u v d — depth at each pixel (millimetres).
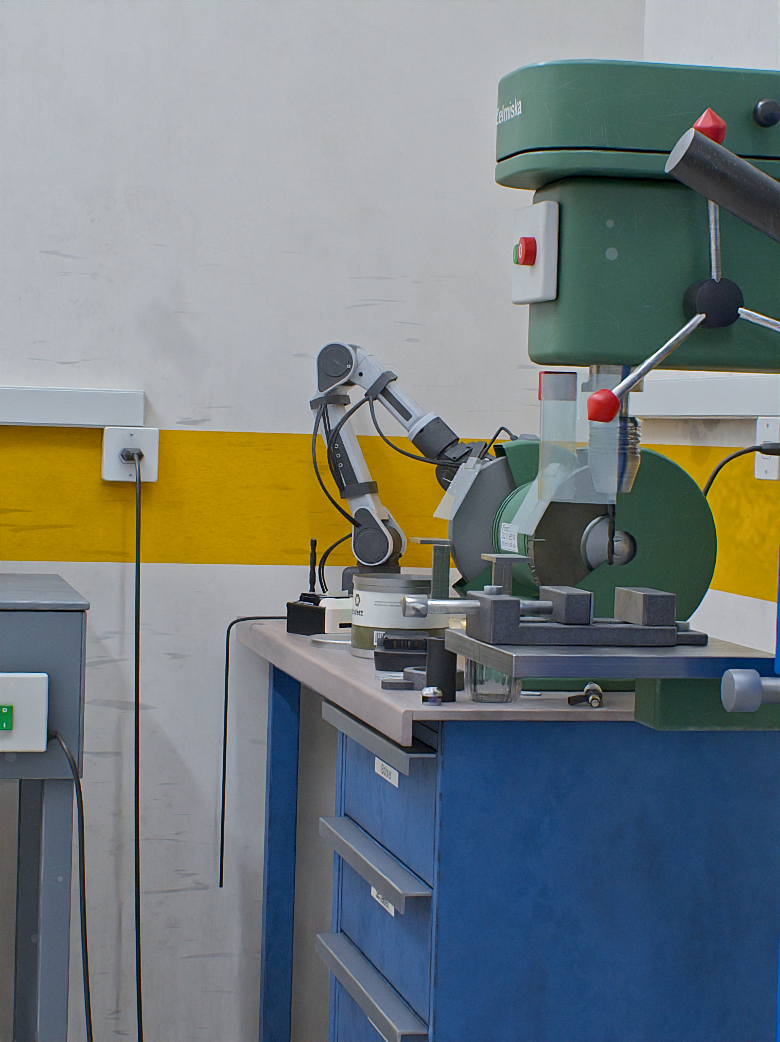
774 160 2242
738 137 2232
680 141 1339
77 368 3633
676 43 3645
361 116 3710
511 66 3758
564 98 2208
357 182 3714
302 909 3748
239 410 3690
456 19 3736
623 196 2245
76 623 3062
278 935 3660
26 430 3621
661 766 2605
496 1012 2577
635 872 2604
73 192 3620
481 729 2559
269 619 3624
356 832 2947
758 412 3163
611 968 2603
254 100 3673
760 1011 2643
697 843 2618
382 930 2823
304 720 3735
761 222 1335
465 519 2984
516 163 2259
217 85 3660
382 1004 2696
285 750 3649
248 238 3681
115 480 3609
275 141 3683
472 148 3751
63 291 3623
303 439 3714
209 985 3722
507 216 3768
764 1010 2644
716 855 2623
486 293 3767
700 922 2623
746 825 2629
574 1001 2596
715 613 3423
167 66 3642
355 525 3566
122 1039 3696
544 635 2271
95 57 3618
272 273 3691
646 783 2602
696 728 2326
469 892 2564
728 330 2269
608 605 2626
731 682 2068
